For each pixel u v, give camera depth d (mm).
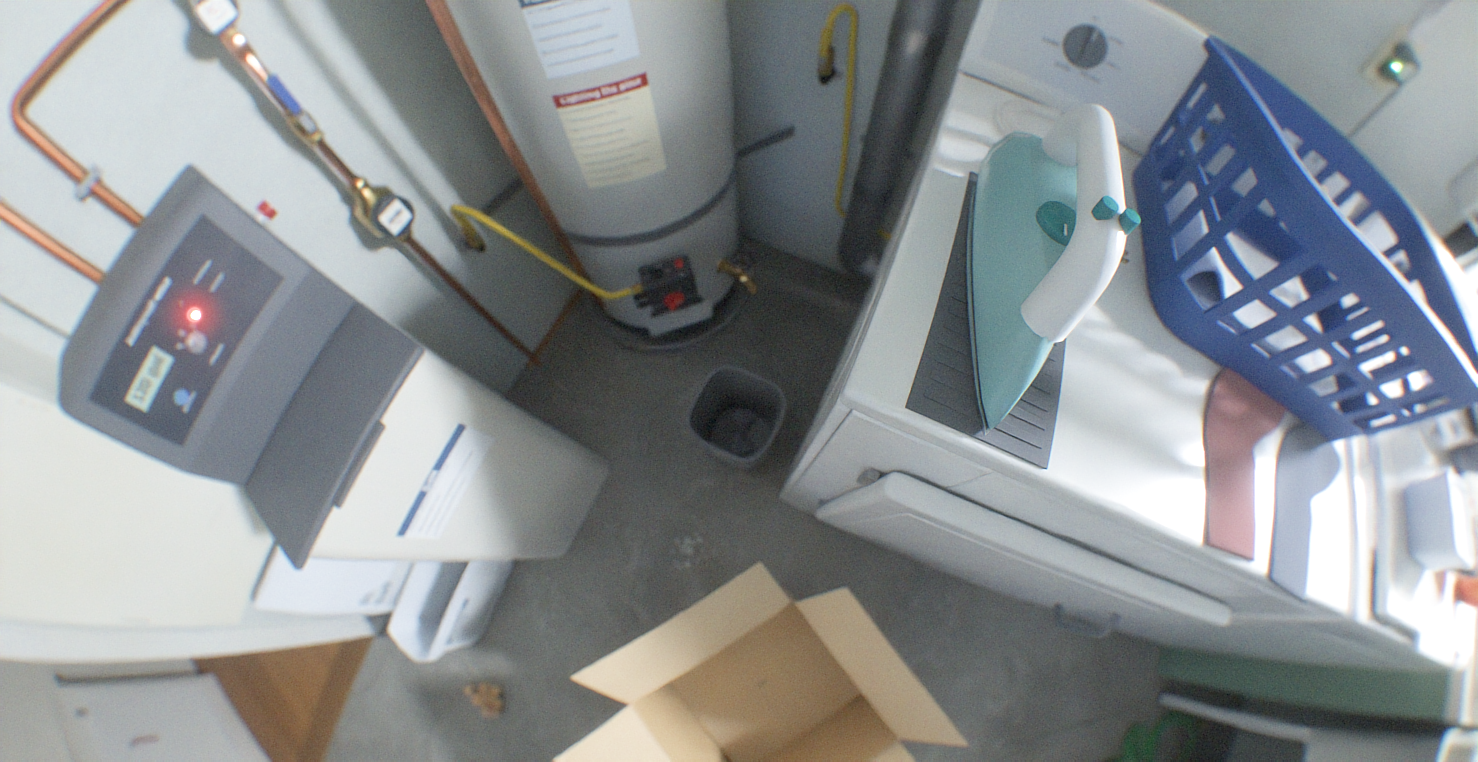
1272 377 258
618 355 1320
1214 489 248
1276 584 204
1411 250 172
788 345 1326
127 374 201
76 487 163
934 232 357
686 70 579
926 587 1026
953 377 296
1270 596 233
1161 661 842
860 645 640
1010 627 962
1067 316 215
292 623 637
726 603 667
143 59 169
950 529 391
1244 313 290
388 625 950
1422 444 201
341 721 793
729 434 1210
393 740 796
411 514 492
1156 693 813
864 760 632
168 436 249
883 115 752
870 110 854
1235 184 370
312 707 794
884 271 470
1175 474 260
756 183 1237
